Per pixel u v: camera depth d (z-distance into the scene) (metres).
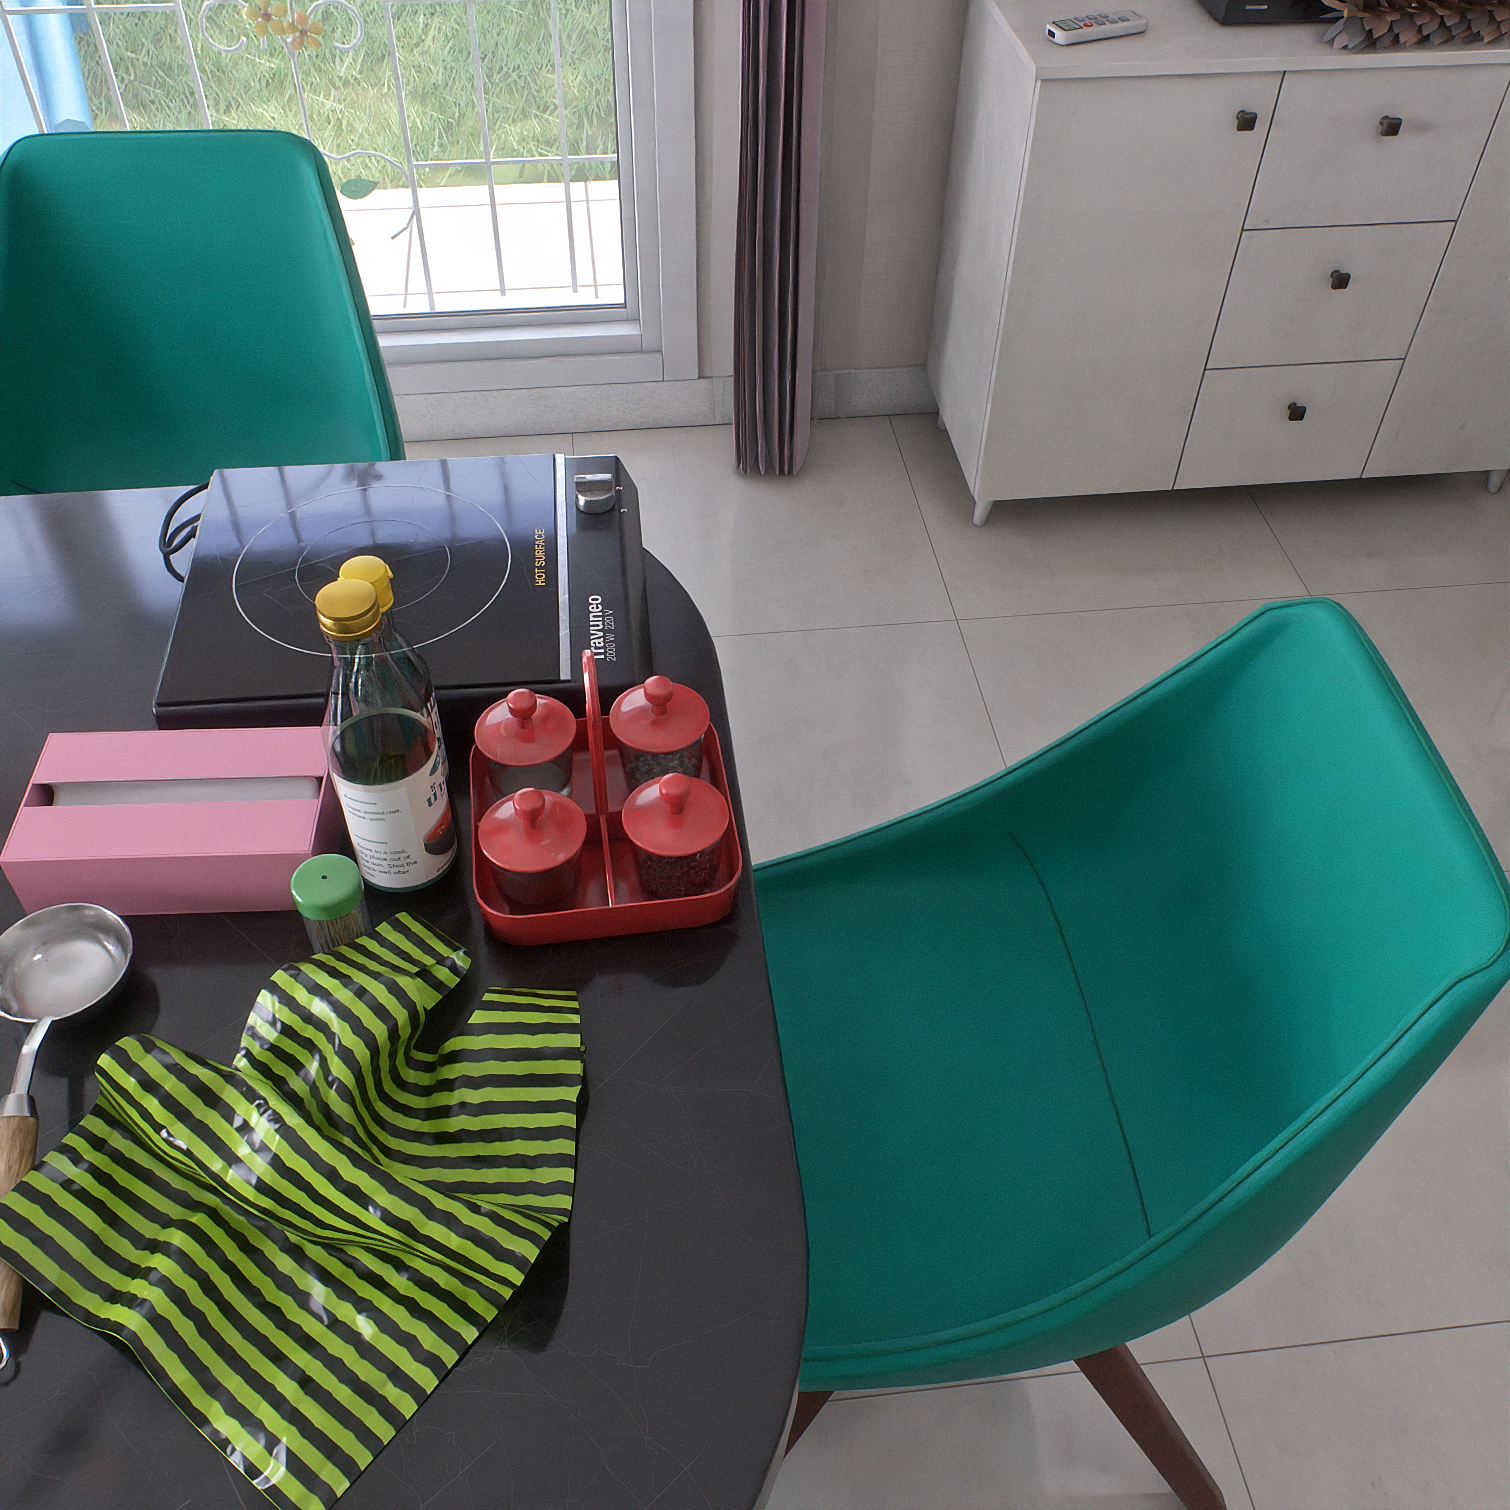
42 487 1.748
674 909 0.972
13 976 0.949
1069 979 1.320
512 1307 0.811
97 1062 0.833
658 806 0.966
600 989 0.960
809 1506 1.441
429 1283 0.816
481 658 1.090
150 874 0.968
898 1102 1.243
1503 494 2.635
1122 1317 1.020
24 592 1.232
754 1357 0.794
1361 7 1.953
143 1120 0.825
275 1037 0.892
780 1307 0.813
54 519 1.302
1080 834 1.327
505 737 1.010
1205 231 2.139
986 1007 1.310
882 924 1.366
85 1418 0.767
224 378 1.764
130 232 1.656
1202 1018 1.197
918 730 2.197
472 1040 0.884
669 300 2.562
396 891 0.992
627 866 1.029
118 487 1.793
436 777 0.949
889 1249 1.150
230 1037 0.931
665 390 2.690
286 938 0.985
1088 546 2.514
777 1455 0.775
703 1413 0.773
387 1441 0.760
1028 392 2.302
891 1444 1.483
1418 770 0.961
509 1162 0.864
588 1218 0.849
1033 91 1.982
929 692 2.255
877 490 2.619
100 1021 0.938
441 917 0.999
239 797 1.018
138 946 0.979
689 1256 0.833
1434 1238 1.644
